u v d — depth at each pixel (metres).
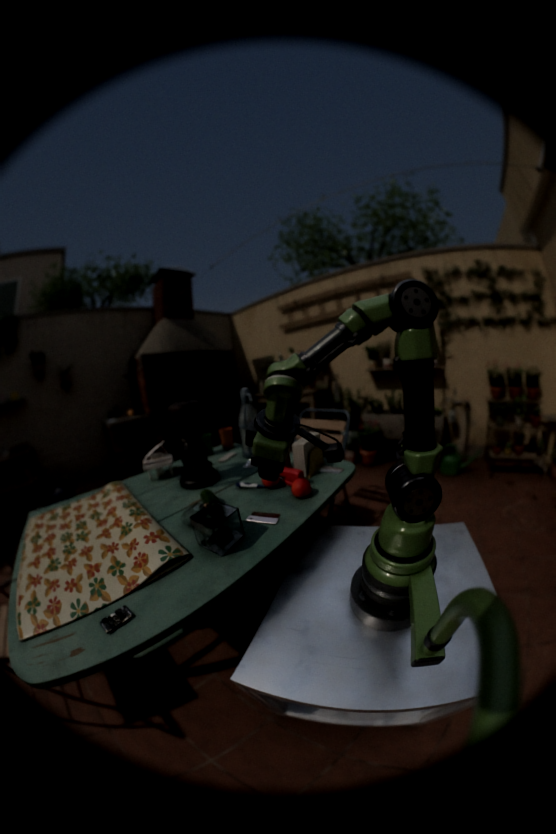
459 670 0.121
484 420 1.840
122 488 0.660
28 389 1.521
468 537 0.420
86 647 0.122
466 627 0.197
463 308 1.738
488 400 1.684
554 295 0.910
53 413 1.820
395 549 0.276
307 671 0.212
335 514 1.599
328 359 0.270
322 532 0.603
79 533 0.401
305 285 2.891
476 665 0.111
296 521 0.491
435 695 0.098
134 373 2.463
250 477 0.761
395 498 0.266
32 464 1.555
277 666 0.226
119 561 0.336
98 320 2.196
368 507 1.610
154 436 2.333
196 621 0.631
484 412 1.828
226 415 3.171
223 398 3.416
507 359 1.543
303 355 0.279
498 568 0.662
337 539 0.562
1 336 1.095
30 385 1.541
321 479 0.689
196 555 0.389
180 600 0.271
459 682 0.098
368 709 0.117
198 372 3.143
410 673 0.160
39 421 1.662
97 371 2.280
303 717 0.250
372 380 2.632
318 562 0.486
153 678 0.385
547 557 0.494
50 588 0.195
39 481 1.612
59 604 0.171
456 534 0.449
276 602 0.377
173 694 0.335
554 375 1.167
